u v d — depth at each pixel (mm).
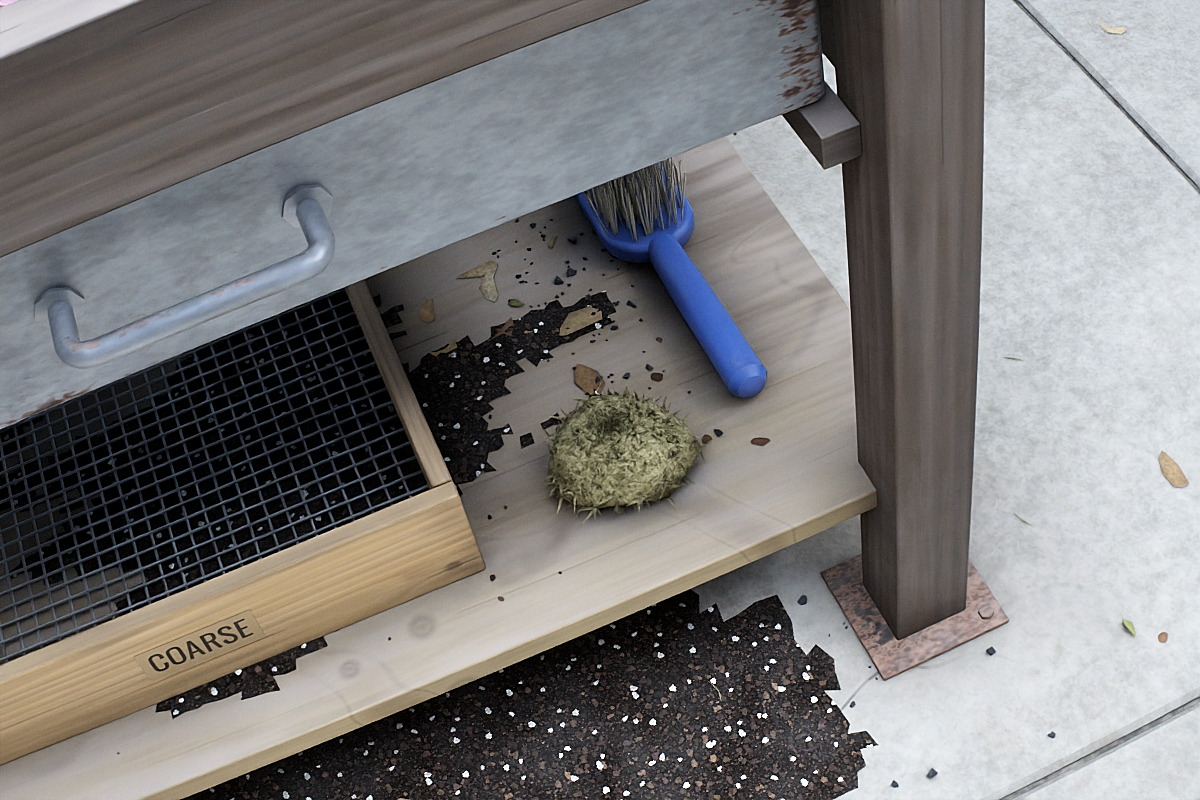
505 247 1123
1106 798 946
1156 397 1124
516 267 1110
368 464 1021
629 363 1041
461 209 714
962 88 708
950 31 681
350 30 569
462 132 685
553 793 1010
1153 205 1236
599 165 726
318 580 911
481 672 931
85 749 924
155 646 899
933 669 1023
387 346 981
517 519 980
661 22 682
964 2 673
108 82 546
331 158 669
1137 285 1189
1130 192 1249
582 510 965
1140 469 1089
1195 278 1184
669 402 1016
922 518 943
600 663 1063
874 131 725
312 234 662
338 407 1044
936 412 873
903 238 763
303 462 1030
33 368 685
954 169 743
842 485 957
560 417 988
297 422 1043
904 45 678
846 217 811
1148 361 1144
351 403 1045
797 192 1305
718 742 1015
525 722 1045
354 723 921
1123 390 1132
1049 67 1352
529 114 691
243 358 1085
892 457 895
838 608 1063
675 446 954
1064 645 1017
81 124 553
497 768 1027
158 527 1018
